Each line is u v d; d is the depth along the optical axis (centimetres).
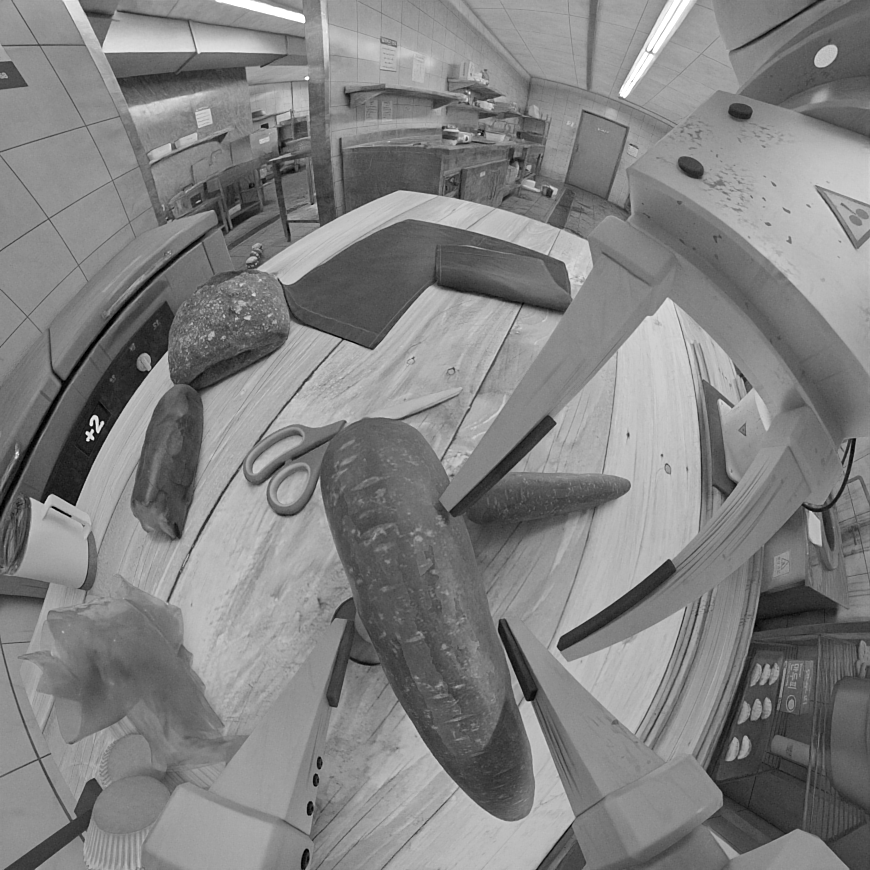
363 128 111.8
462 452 26.3
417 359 31.0
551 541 23.1
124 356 34.8
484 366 31.1
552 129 312.2
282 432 25.0
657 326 39.6
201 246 41.8
